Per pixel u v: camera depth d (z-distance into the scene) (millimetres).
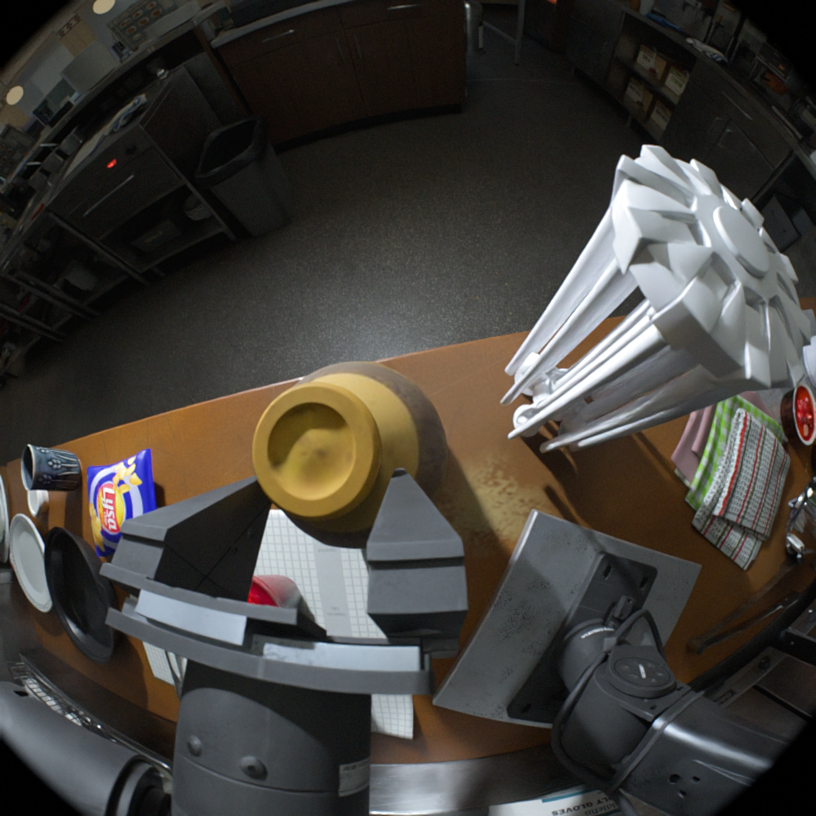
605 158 1332
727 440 242
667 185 69
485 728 233
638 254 72
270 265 1414
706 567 233
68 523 345
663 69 814
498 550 275
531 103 1479
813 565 132
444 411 305
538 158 1368
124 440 350
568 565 248
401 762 231
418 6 736
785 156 385
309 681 56
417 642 83
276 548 300
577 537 252
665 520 254
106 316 1567
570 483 278
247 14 626
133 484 296
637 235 66
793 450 228
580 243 1247
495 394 302
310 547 296
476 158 1405
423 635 94
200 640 66
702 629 215
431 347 1239
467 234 1315
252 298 1390
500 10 2024
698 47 412
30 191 892
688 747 51
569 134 1391
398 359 320
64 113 630
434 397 309
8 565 361
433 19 832
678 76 752
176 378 1373
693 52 461
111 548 288
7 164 571
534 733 223
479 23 960
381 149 1492
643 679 114
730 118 562
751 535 220
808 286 554
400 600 74
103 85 603
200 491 321
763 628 186
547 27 1421
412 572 79
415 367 316
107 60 521
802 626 130
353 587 284
